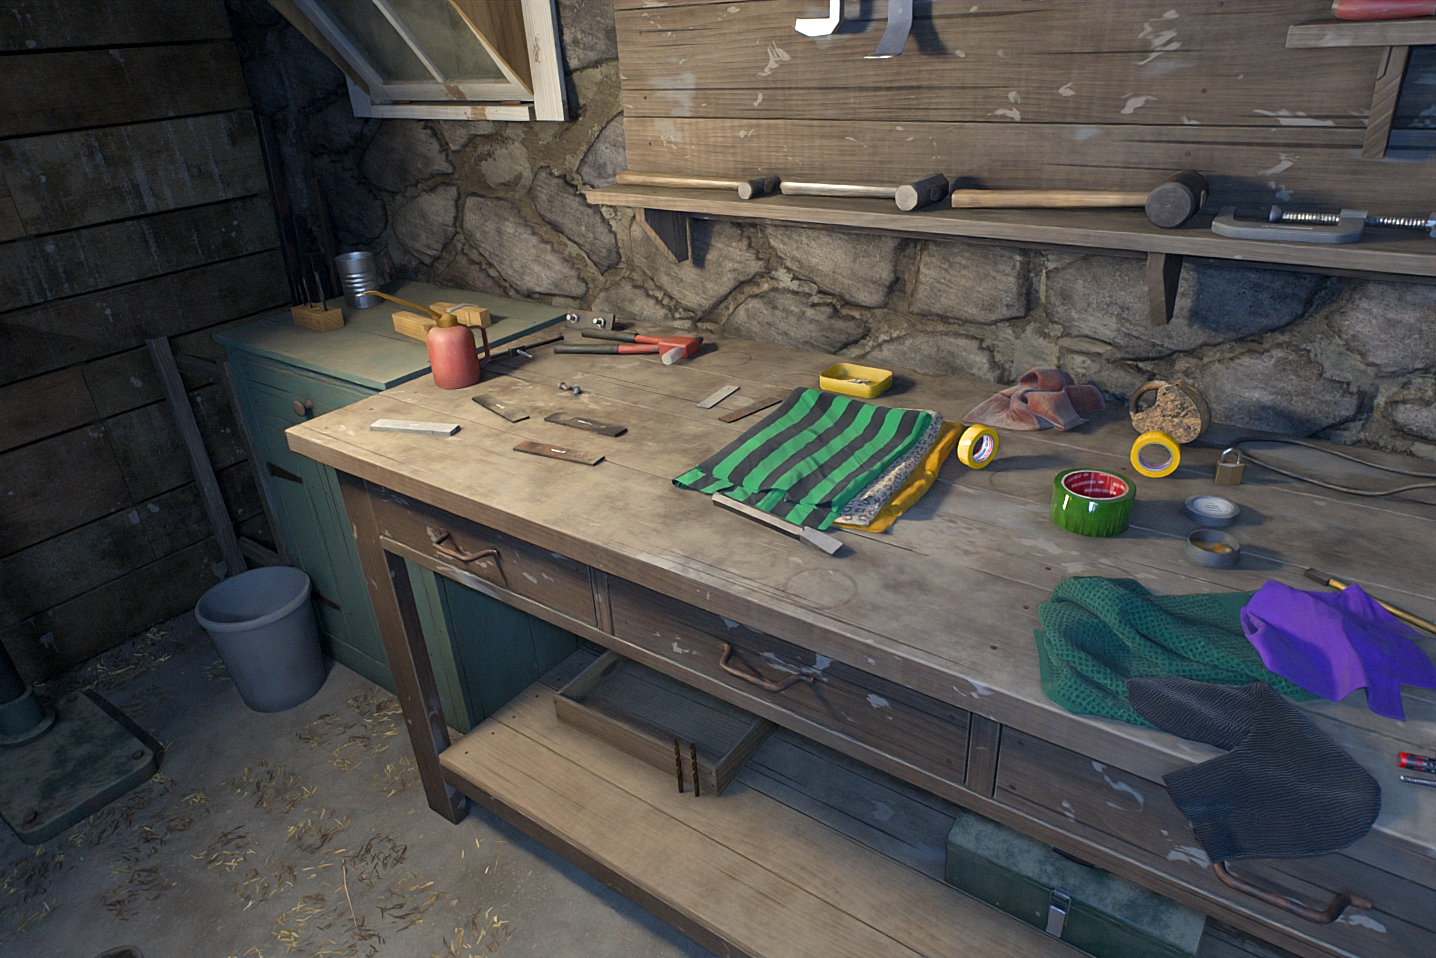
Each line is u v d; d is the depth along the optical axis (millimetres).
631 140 1758
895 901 1462
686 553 1104
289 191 2576
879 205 1404
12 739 2134
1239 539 1062
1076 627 891
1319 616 870
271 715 2256
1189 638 858
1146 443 1193
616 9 1659
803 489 1186
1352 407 1255
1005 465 1262
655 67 1659
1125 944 1313
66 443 2333
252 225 2584
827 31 1390
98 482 2414
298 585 2325
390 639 1727
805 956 1387
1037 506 1157
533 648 2229
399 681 1781
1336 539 1051
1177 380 1278
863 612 977
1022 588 1000
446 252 2311
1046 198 1261
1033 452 1293
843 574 1044
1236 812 753
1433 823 695
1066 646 860
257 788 2033
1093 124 1274
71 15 2138
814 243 1642
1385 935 780
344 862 1839
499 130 2010
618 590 1233
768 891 1492
